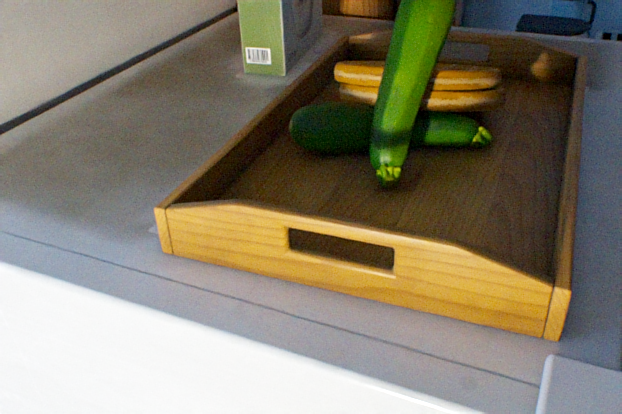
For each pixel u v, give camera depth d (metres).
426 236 0.420
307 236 0.517
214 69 0.887
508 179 0.583
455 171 0.599
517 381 0.392
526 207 0.542
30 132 0.731
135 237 0.540
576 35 2.439
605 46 0.911
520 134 0.661
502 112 0.709
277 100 0.671
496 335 0.426
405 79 0.553
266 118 0.642
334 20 1.072
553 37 0.954
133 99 0.805
